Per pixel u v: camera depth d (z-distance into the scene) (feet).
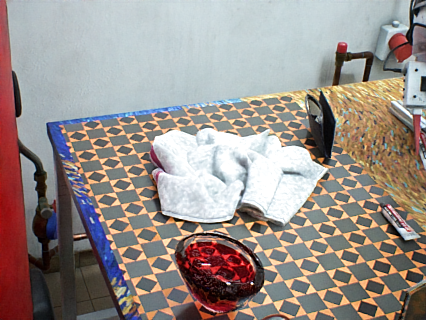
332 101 6.221
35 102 7.059
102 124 5.604
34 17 6.591
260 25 7.540
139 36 7.092
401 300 4.159
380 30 8.139
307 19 7.720
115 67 7.179
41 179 6.909
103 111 7.403
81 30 6.830
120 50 7.098
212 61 7.562
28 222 7.803
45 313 5.160
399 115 6.012
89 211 4.664
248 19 7.447
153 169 5.124
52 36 6.755
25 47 6.715
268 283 4.200
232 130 5.670
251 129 5.704
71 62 6.971
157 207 4.747
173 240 4.470
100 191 4.853
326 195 5.004
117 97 7.375
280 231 4.624
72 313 6.569
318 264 4.376
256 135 5.506
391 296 4.182
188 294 4.075
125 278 4.150
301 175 5.082
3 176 3.972
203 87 7.698
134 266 4.242
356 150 5.554
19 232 4.418
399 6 8.084
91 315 6.778
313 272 4.311
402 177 5.276
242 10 7.363
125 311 3.934
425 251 4.557
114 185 4.923
